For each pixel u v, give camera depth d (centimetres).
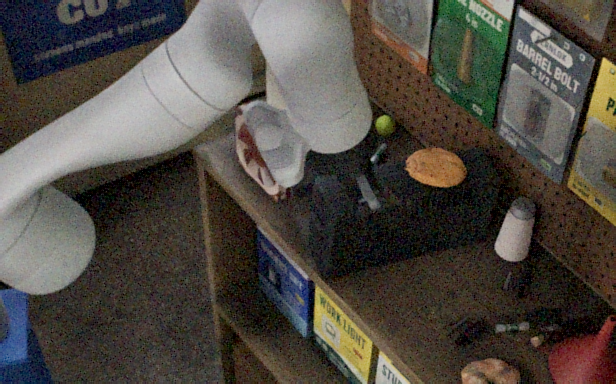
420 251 132.7
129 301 223.9
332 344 160.8
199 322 224.3
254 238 164.9
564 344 125.0
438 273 132.4
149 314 222.6
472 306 129.5
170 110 61.6
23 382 122.6
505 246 134.9
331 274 126.4
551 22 113.4
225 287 168.4
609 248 126.4
